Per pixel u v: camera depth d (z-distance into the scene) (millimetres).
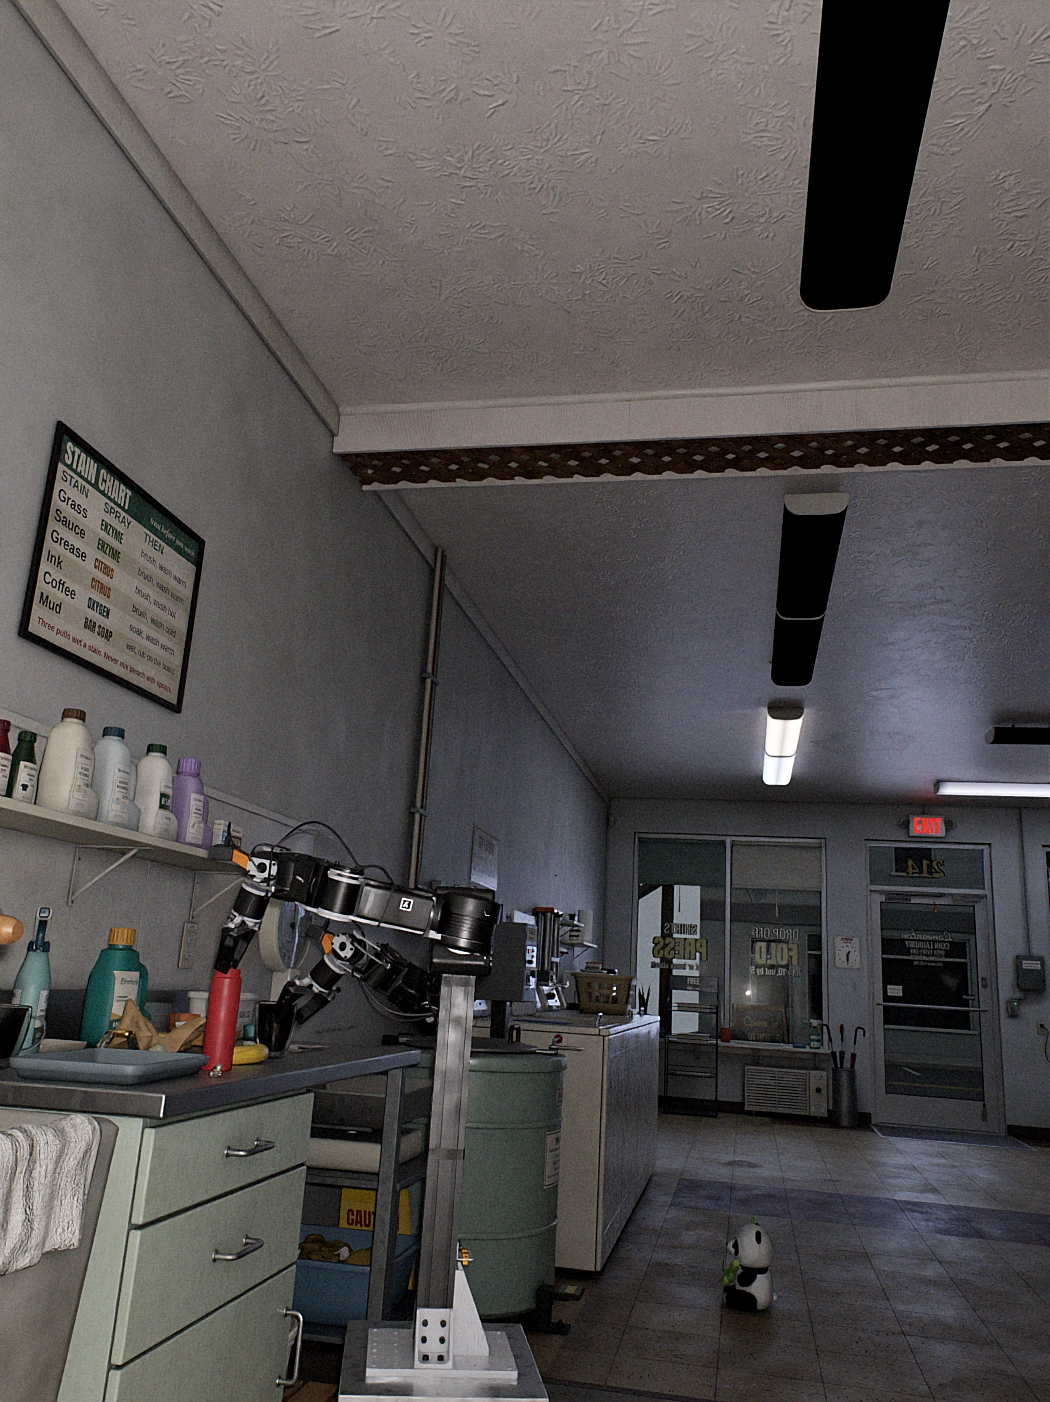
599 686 7100
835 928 10450
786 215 2725
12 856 2137
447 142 2552
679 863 10946
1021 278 2911
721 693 7095
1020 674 6324
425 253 2945
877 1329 3743
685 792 10724
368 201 2762
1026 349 3220
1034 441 3469
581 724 8169
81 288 2349
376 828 4219
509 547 4905
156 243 2643
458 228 2840
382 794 4286
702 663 6470
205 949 2895
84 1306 1480
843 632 5779
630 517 4517
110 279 2455
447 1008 1928
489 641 5974
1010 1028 9937
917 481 4065
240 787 3087
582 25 2224
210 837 2618
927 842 10564
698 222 2766
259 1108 1853
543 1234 3497
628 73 2332
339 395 3696
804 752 8662
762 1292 3859
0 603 2099
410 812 4643
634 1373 3169
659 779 10137
